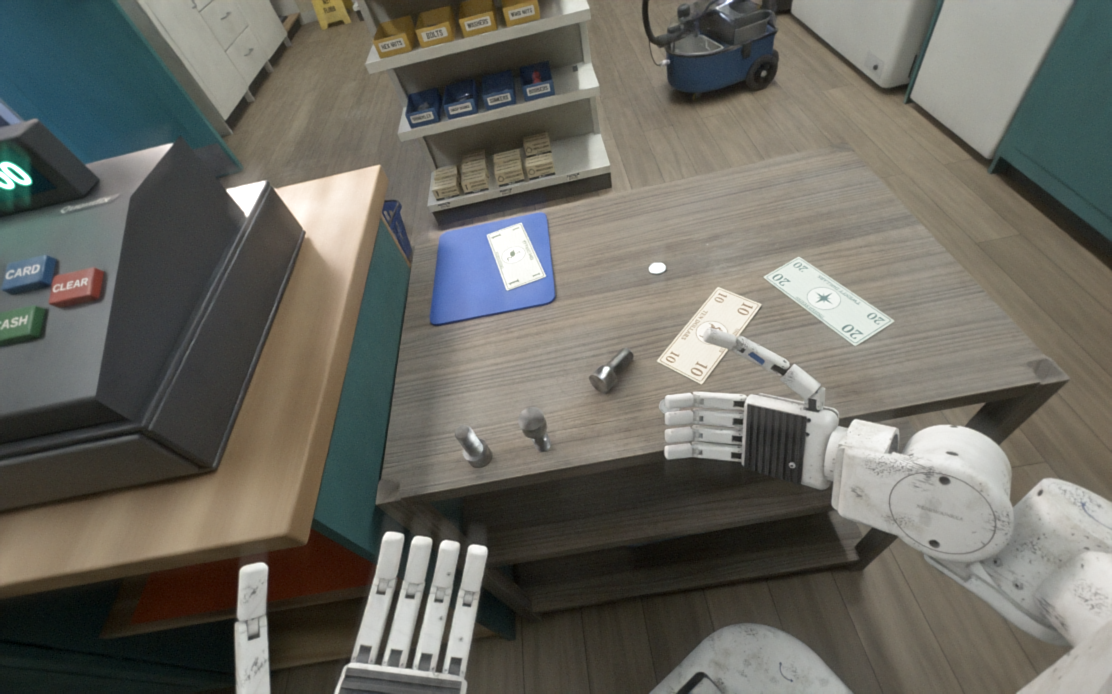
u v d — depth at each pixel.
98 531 0.495
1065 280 1.529
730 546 1.136
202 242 0.564
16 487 0.485
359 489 0.631
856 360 0.595
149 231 0.497
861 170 0.811
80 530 0.500
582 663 1.131
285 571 0.876
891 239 0.706
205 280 0.557
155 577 0.914
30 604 0.779
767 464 0.502
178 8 3.176
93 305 0.450
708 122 2.462
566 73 2.065
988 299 0.615
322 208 0.813
